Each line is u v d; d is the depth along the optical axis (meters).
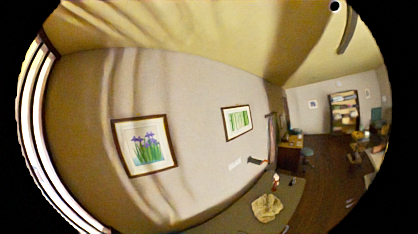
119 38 0.289
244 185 0.766
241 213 0.414
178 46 0.521
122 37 0.292
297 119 2.765
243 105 0.872
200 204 0.455
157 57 0.490
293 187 0.488
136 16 0.201
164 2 0.173
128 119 0.358
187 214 0.372
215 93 0.708
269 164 1.202
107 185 0.207
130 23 0.227
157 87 0.475
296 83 2.002
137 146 0.361
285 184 0.597
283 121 1.970
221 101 0.729
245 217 0.349
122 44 0.343
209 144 0.602
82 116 0.228
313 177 0.668
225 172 0.641
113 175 0.253
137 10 0.169
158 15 0.241
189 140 0.530
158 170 0.382
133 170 0.315
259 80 1.318
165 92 0.497
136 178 0.317
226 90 0.788
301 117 2.615
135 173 0.316
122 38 0.299
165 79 0.506
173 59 0.552
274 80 1.627
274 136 1.106
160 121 0.448
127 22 0.213
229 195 0.626
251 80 1.130
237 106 0.812
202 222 0.393
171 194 0.383
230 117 0.742
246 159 0.819
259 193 0.626
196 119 0.580
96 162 0.223
